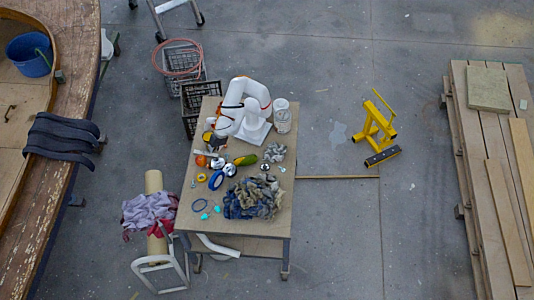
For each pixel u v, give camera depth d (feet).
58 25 9.565
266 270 9.876
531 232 9.220
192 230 7.755
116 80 12.945
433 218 10.555
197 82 11.541
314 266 9.924
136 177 11.174
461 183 10.623
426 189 10.980
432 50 13.598
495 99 10.964
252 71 13.133
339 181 11.105
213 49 13.631
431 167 11.325
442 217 10.569
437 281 9.738
